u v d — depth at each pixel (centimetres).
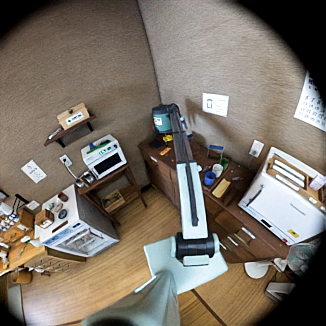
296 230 20.9
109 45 60.6
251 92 40.7
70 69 58.5
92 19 41.5
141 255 113.3
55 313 61.4
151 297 9.0
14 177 69.8
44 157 80.6
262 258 37.7
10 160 62.6
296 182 21.9
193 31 40.6
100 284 93.4
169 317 6.9
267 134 44.4
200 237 32.7
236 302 48.3
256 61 28.0
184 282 33.9
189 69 64.3
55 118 71.8
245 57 31.1
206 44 42.0
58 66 52.7
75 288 89.8
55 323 50.7
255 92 38.7
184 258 30.9
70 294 83.5
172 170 89.7
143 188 177.5
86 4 31.0
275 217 30.9
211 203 66.5
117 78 80.3
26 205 86.9
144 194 177.6
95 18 41.8
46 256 70.4
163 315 6.2
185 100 87.1
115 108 94.6
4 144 54.8
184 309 60.7
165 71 82.7
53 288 87.7
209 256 29.1
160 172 117.8
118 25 52.2
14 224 70.1
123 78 82.6
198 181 42.4
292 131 29.9
